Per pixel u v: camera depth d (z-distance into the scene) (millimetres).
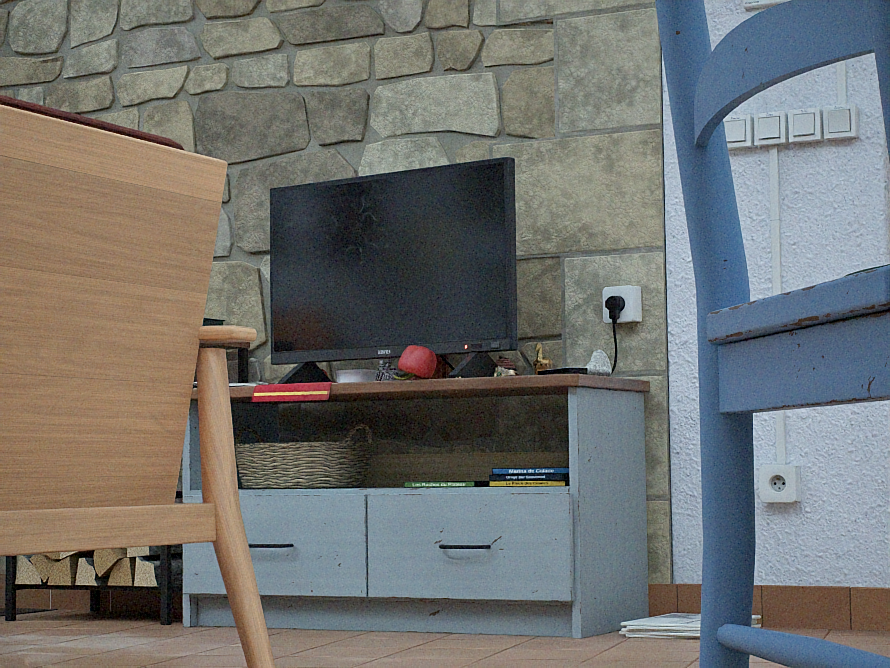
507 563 4109
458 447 4663
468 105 4707
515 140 4660
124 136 2782
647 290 4460
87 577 4688
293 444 4462
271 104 4974
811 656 1126
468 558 4152
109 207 2772
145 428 2929
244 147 5007
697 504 4372
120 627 4515
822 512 4239
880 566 4174
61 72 5311
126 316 2846
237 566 2974
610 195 4517
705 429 1317
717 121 1251
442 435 4693
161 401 2955
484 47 4701
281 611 4415
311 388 4344
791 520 4270
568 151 4573
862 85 4256
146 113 5161
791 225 4311
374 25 4844
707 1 4435
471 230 4360
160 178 2870
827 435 4244
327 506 4321
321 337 4616
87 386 2788
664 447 4417
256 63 5002
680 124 1330
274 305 4714
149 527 2836
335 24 4896
